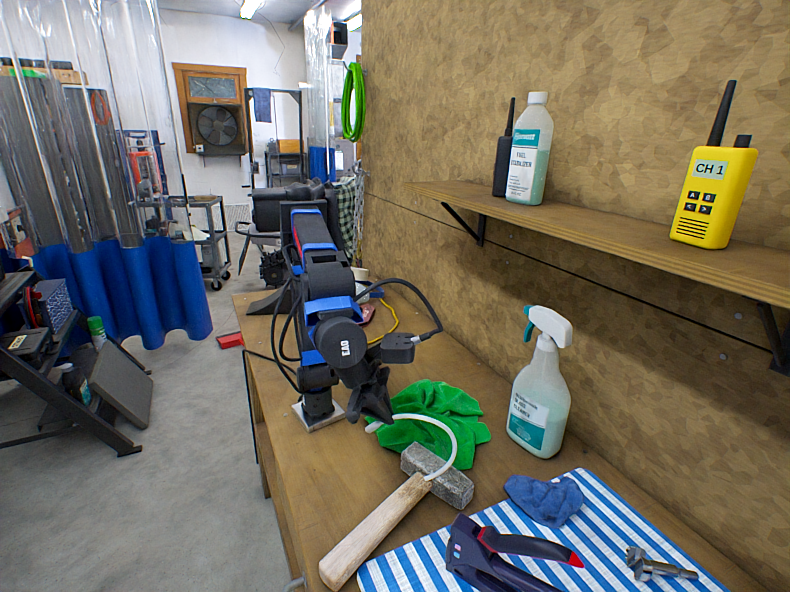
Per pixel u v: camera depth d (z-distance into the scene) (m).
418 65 1.177
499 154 0.788
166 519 1.621
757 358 0.534
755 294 0.391
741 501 0.575
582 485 0.710
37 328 1.852
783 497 0.530
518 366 0.966
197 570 1.440
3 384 2.415
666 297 0.630
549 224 0.608
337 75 5.477
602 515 0.655
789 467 0.520
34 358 1.679
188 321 2.737
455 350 1.134
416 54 1.178
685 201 0.499
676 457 0.651
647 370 0.675
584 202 0.739
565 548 0.460
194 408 2.251
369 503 0.669
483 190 0.903
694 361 0.606
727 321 0.560
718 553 0.603
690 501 0.641
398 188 1.401
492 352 1.050
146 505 1.678
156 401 2.300
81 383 1.809
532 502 0.667
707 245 0.482
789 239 0.489
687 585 0.557
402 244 1.434
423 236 1.290
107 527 1.584
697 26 0.543
